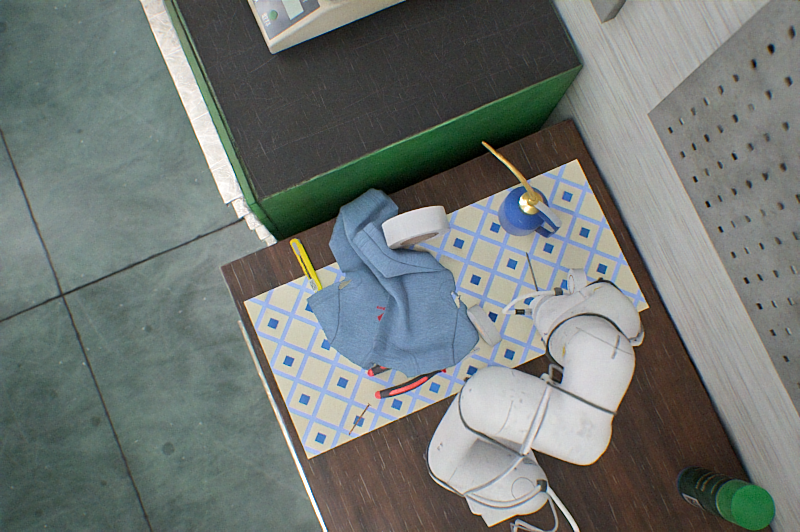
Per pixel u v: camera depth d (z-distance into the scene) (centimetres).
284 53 122.0
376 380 129.2
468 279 131.8
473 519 126.3
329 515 126.2
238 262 132.2
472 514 126.4
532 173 134.9
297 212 135.7
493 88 121.4
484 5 123.4
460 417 88.1
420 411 128.8
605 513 126.5
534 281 131.3
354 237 131.3
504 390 84.6
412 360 127.2
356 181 132.1
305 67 121.7
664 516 126.5
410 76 121.6
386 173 135.8
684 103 95.6
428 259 129.0
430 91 121.3
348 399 128.7
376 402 128.7
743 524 107.0
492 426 85.4
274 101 120.9
